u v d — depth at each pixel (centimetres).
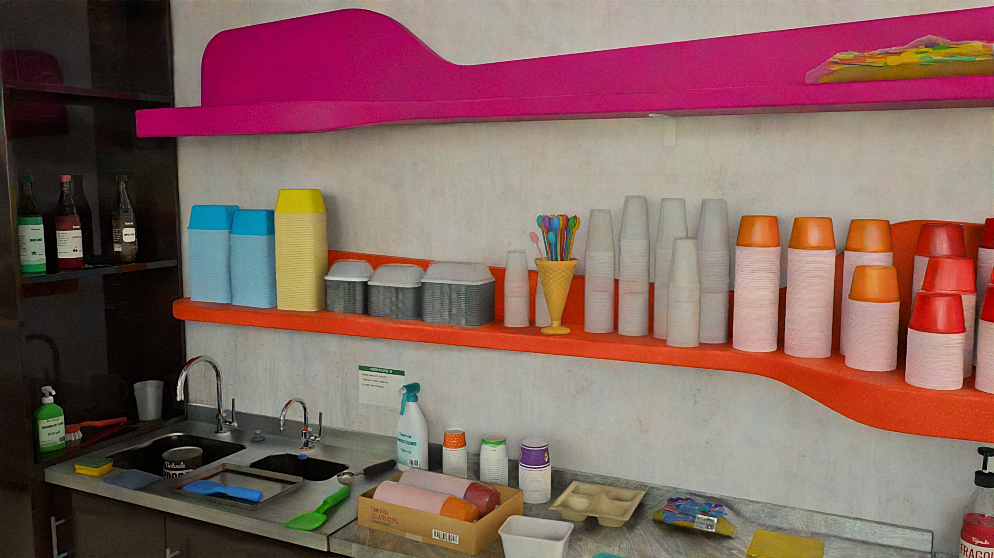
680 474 217.7
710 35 202.5
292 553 208.7
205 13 273.1
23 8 253.7
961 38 175.3
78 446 260.1
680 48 201.4
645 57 205.4
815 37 187.8
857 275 171.0
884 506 196.3
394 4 241.0
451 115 212.0
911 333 158.1
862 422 160.8
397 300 229.4
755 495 209.5
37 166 260.3
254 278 249.7
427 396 250.3
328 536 201.4
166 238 288.7
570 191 223.0
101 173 280.8
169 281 290.3
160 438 275.3
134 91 288.1
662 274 214.2
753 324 187.0
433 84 232.7
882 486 196.0
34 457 250.1
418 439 239.2
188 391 296.8
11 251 235.3
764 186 200.7
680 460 217.3
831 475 200.8
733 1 199.3
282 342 273.4
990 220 170.1
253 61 260.3
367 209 252.8
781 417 204.6
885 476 195.5
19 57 253.4
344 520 209.5
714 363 188.8
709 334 205.7
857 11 187.7
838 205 193.8
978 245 177.9
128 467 264.3
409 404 241.0
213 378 289.0
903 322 186.0
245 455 257.6
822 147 194.0
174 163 284.0
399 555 191.7
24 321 239.0
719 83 198.2
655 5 207.7
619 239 218.3
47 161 263.2
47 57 261.4
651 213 213.7
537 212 227.9
